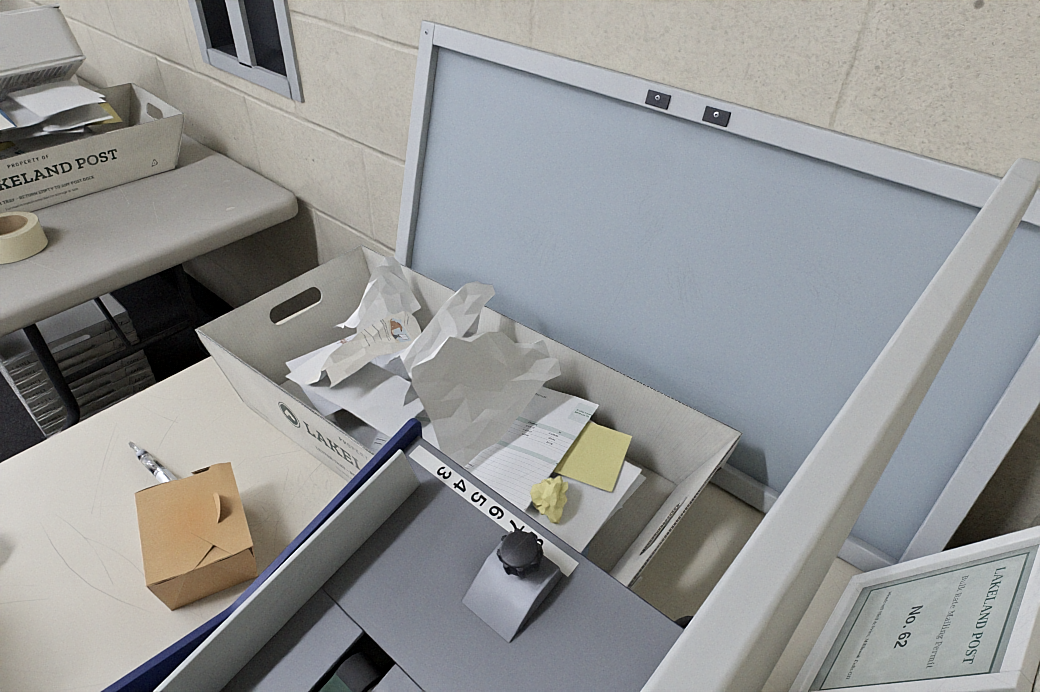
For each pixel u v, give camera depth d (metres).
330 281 1.033
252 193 1.463
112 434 0.905
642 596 0.739
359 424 0.922
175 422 0.926
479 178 0.994
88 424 0.918
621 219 0.860
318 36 1.189
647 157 0.815
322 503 0.826
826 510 0.075
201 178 1.515
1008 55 0.566
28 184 1.346
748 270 0.771
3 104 1.442
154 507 0.737
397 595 0.461
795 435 0.786
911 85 0.624
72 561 0.754
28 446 1.830
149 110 1.847
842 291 0.712
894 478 0.727
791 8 0.662
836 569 0.770
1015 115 0.582
